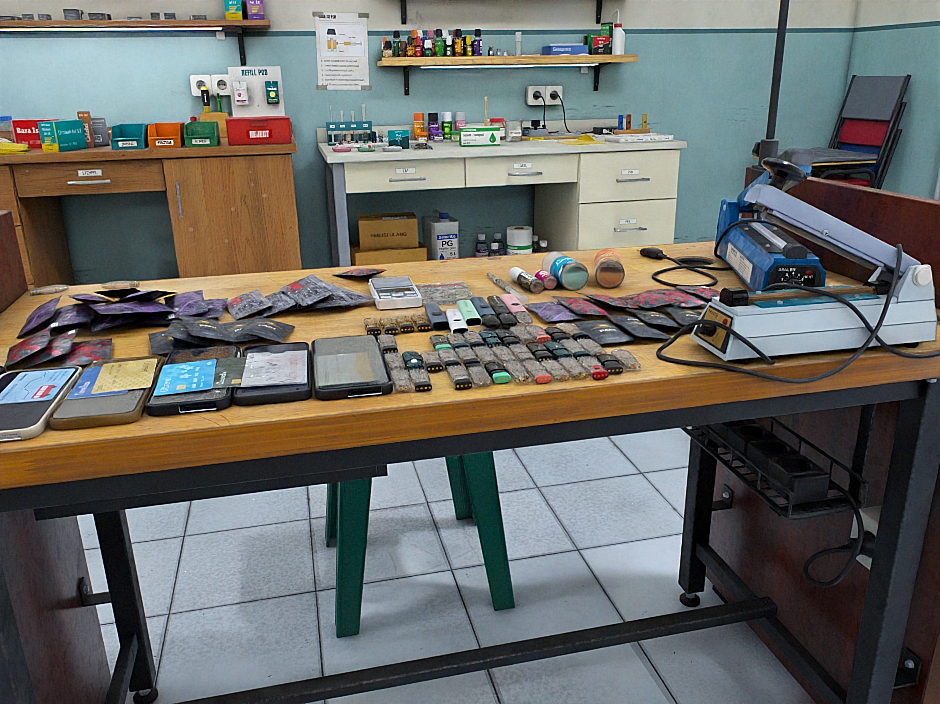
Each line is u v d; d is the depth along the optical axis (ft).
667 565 5.738
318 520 6.400
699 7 11.501
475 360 2.725
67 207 10.388
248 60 10.325
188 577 5.699
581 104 11.558
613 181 10.037
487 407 2.491
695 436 4.051
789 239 3.653
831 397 2.988
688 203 12.481
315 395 2.501
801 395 2.952
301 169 10.928
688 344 2.934
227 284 3.902
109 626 5.202
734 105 12.125
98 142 9.273
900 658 3.728
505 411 2.510
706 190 12.481
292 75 10.509
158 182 8.978
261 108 10.206
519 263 4.225
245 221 9.279
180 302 3.353
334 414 2.384
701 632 5.049
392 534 6.186
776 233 3.790
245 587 5.576
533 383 2.592
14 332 3.215
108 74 9.998
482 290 3.713
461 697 4.558
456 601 5.388
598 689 4.599
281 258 9.518
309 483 2.899
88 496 2.431
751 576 4.950
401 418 2.433
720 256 4.202
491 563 5.194
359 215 10.799
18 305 3.601
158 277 10.948
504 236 11.940
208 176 9.021
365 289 3.766
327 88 10.661
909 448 3.173
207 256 9.307
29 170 8.630
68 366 2.724
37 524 3.698
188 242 9.205
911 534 3.281
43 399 2.443
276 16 10.234
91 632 4.384
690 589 5.227
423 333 3.112
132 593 4.287
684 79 11.802
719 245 4.232
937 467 3.192
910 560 3.330
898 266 2.758
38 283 9.117
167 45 10.048
